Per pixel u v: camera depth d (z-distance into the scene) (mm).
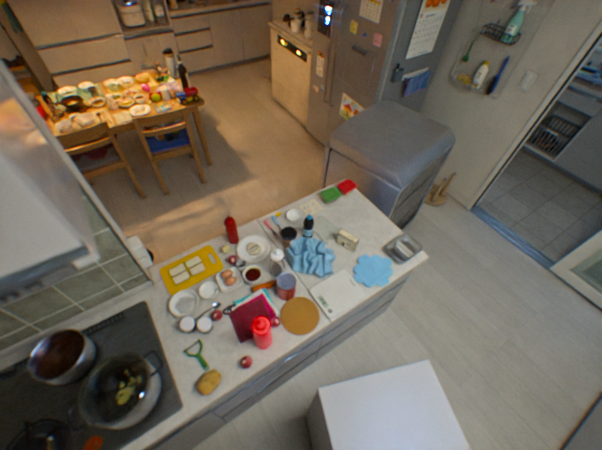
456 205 2989
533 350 2119
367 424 1091
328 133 3164
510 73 2198
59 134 2146
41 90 3708
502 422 1838
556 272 2505
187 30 3959
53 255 627
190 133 2633
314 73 2946
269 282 1400
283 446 1724
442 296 2357
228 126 3697
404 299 2329
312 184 3102
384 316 2236
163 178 3076
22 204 525
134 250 1215
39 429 1035
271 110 3963
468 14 2271
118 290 1303
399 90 2524
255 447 1716
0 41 3489
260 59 4883
